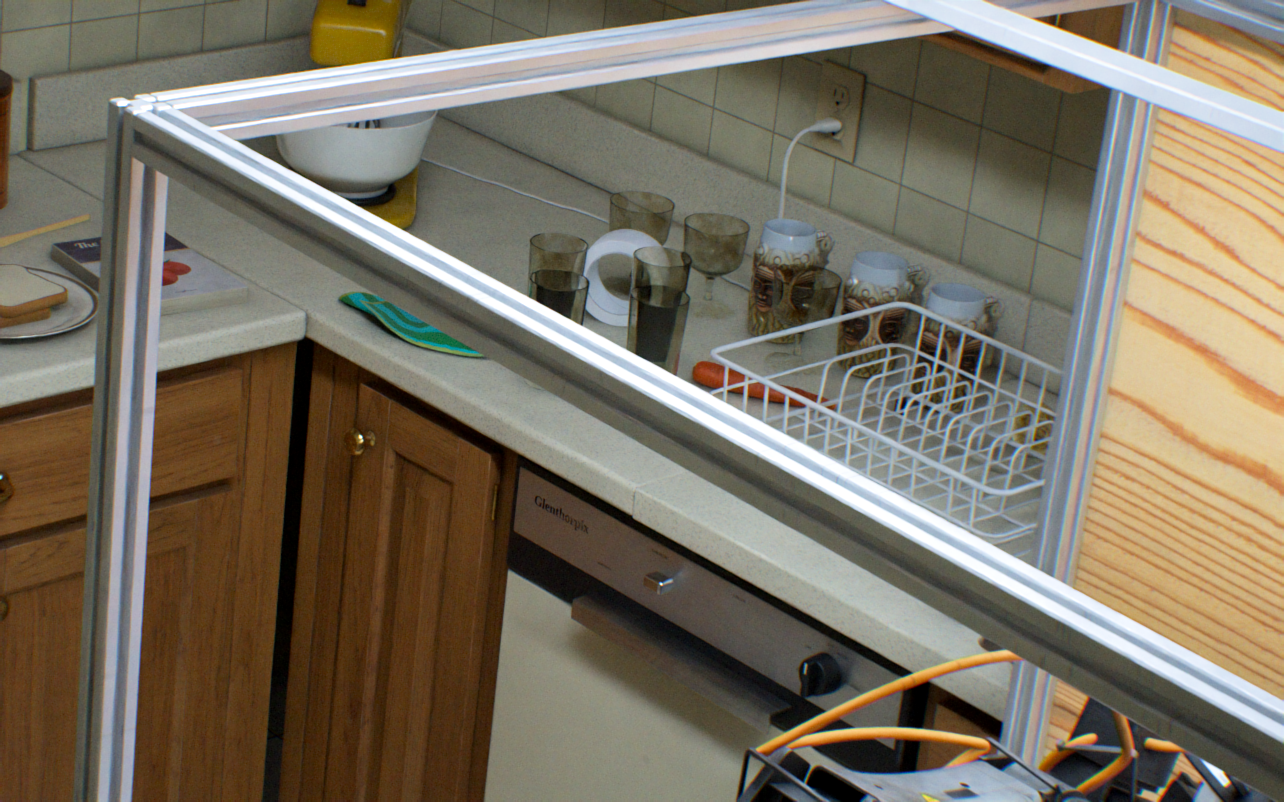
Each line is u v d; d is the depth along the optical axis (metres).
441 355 3.691
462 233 4.079
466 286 1.779
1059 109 3.684
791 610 3.284
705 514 3.349
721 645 3.373
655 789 3.502
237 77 4.405
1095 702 2.133
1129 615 2.779
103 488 2.124
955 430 3.621
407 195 4.104
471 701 3.726
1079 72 2.272
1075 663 1.456
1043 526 2.801
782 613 3.294
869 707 3.221
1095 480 2.785
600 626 3.466
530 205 4.201
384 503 3.775
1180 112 2.207
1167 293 2.687
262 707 4.015
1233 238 2.623
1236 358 2.641
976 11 2.351
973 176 3.800
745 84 4.063
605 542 3.486
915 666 3.130
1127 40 2.639
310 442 3.897
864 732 2.017
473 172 4.305
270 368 3.828
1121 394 2.745
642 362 1.698
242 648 3.957
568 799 3.620
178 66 4.331
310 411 3.886
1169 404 2.705
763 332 3.814
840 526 1.571
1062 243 3.715
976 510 3.420
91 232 3.962
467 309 1.769
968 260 3.830
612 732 3.541
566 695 3.591
